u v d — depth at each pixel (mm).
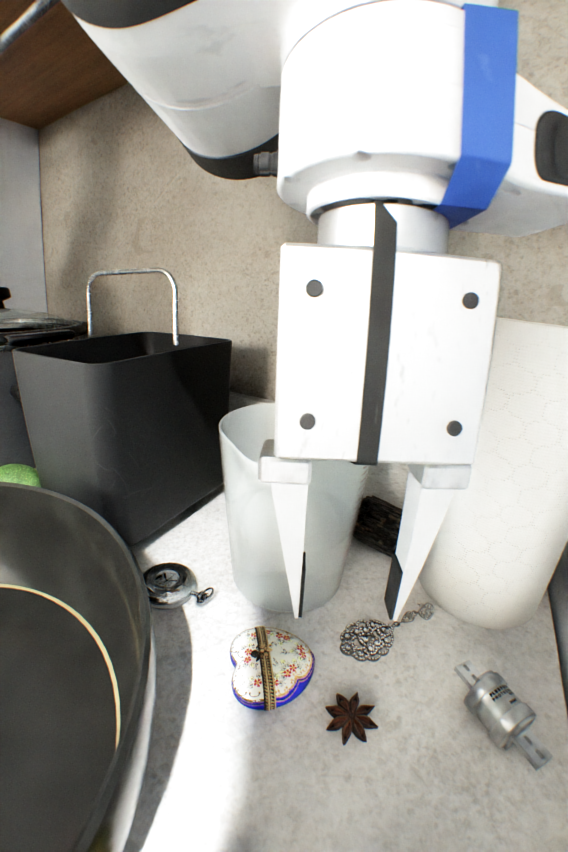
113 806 90
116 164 514
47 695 182
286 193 137
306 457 137
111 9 98
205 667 218
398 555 181
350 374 128
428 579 288
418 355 126
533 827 134
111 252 565
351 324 124
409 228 115
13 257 621
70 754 155
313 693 205
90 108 515
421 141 93
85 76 437
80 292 634
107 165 524
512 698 174
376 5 85
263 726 184
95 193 553
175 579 282
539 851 125
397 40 86
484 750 169
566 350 187
